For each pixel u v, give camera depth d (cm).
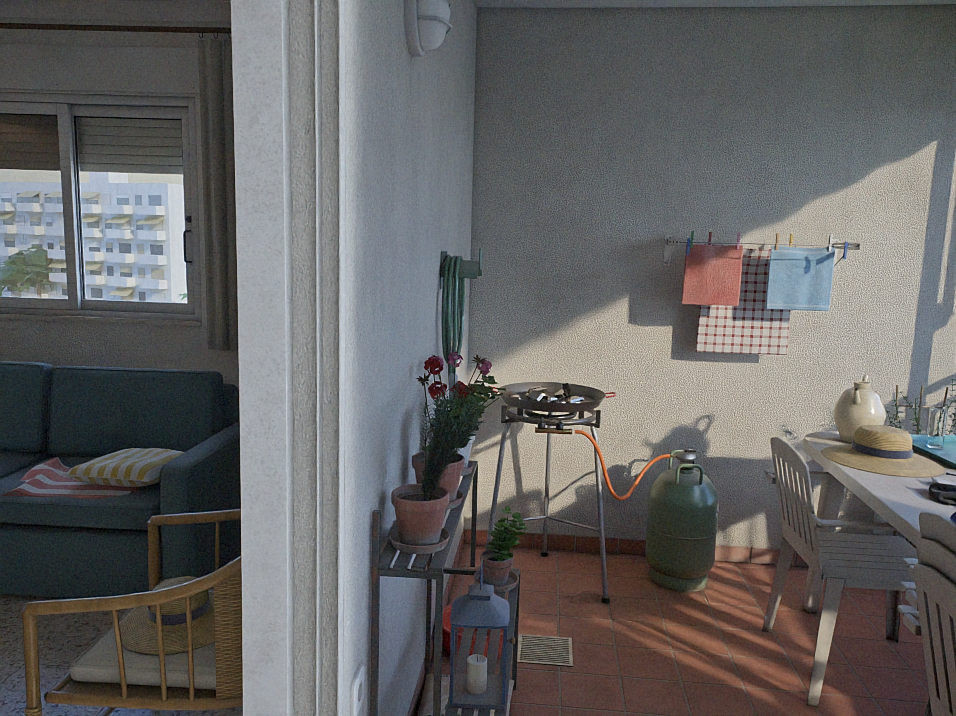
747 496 378.8
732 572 371.8
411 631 243.4
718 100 354.2
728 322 359.1
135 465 323.0
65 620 311.4
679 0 340.4
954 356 361.1
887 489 258.4
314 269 147.6
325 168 144.7
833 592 265.3
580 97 359.3
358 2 149.5
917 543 185.2
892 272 358.2
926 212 353.3
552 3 348.8
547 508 359.9
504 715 185.3
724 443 376.1
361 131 155.3
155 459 333.1
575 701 265.5
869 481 266.4
